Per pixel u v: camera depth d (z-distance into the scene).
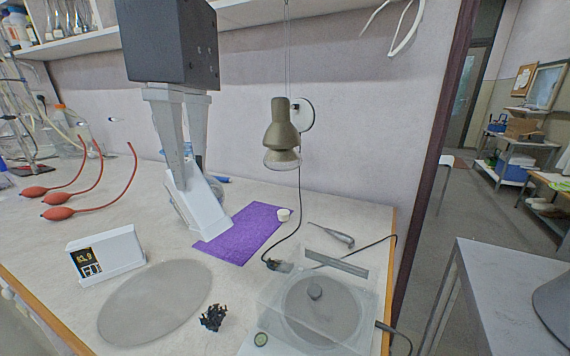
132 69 0.195
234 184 0.975
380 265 0.510
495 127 2.989
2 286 1.341
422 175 0.711
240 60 0.870
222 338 0.361
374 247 0.569
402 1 0.592
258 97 0.892
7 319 1.217
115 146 1.539
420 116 0.666
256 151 0.995
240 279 0.475
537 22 3.083
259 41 0.808
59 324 0.385
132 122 1.346
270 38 0.786
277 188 0.930
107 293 0.445
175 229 0.654
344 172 0.840
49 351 1.062
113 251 0.473
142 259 0.513
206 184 0.269
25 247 0.582
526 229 1.963
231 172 1.115
